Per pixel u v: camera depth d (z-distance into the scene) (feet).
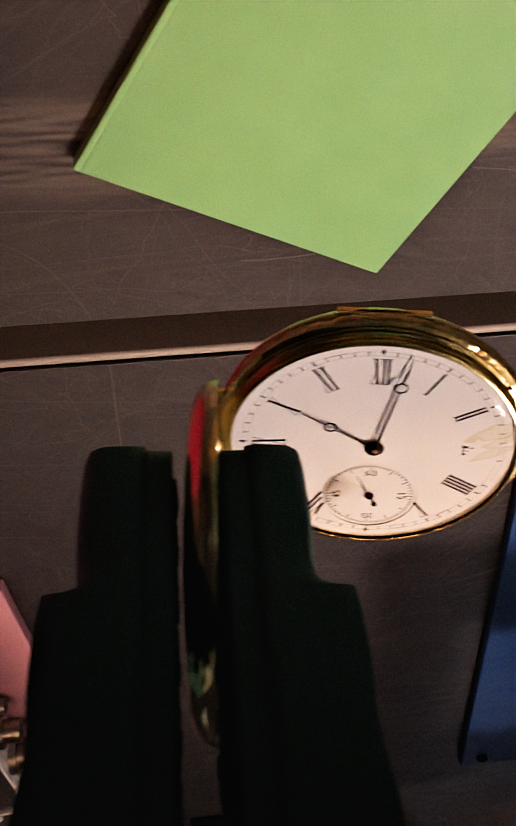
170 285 2.024
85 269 1.972
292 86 1.702
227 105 1.714
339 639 0.390
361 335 0.505
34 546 2.571
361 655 0.386
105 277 1.991
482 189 1.944
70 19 1.618
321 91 1.715
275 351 0.515
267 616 0.395
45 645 0.375
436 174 1.861
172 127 1.731
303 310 2.244
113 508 0.436
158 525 0.433
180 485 2.467
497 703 3.399
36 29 1.623
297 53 1.661
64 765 0.337
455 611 3.025
